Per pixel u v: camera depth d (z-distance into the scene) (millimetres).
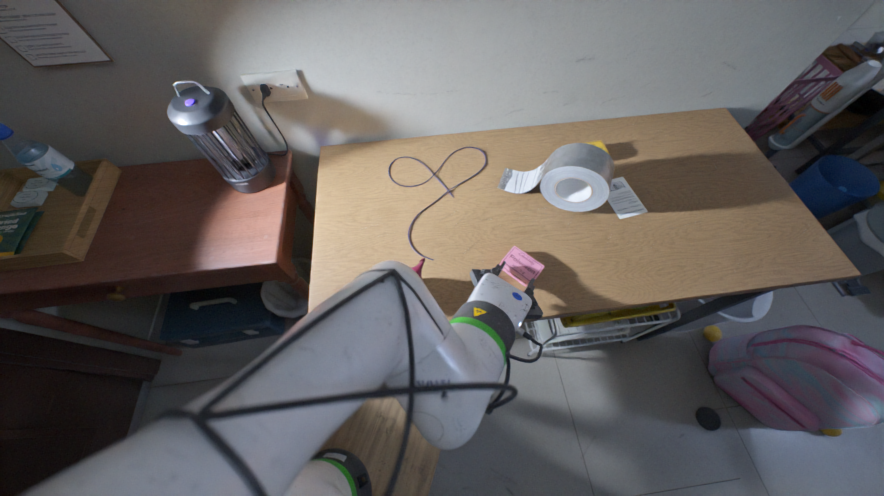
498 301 538
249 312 1291
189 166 859
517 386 1330
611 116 949
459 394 356
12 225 735
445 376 353
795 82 1563
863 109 1916
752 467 1195
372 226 766
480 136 907
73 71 655
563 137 903
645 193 809
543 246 738
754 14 734
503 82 804
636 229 759
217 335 1305
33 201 779
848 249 1428
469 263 719
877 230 1327
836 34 806
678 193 808
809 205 1568
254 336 1394
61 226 764
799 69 887
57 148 806
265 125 825
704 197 802
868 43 1774
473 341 415
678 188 816
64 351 1028
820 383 1002
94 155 838
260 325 1285
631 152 875
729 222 767
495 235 753
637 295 681
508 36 706
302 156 932
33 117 728
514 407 1293
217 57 667
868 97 2022
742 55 825
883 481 1173
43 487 156
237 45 652
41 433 952
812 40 813
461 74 771
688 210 784
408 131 901
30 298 769
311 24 636
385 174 842
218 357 1391
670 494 1158
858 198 1438
